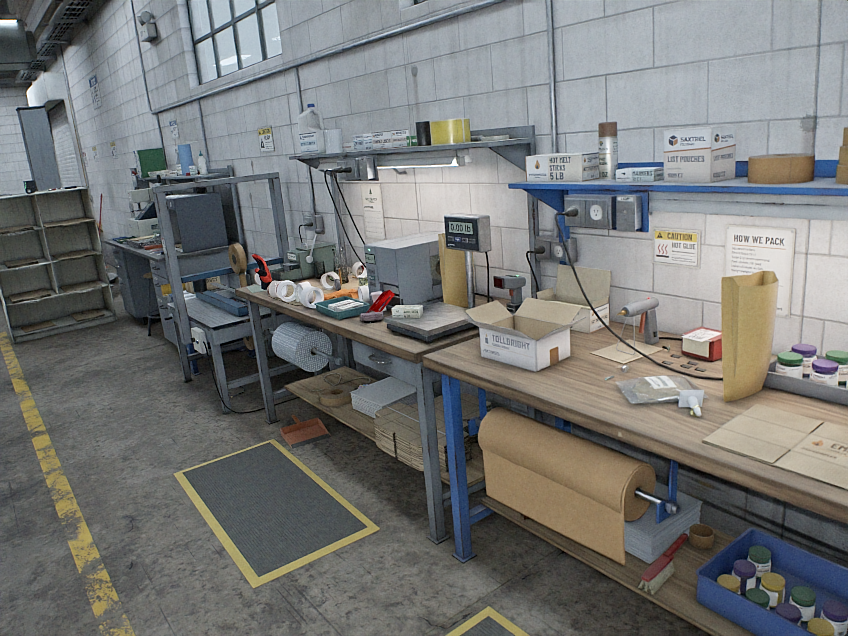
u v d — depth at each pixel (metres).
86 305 7.229
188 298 4.926
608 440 2.746
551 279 2.798
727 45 1.959
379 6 3.316
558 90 2.527
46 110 12.239
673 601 1.948
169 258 4.217
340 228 4.092
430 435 2.552
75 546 2.856
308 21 3.914
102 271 7.006
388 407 3.272
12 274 6.722
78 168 10.998
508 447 2.154
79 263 7.112
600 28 2.307
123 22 7.120
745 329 1.672
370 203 3.818
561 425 2.802
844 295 1.856
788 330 2.016
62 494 3.333
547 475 2.027
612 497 1.822
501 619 2.209
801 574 1.968
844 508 1.244
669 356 2.119
